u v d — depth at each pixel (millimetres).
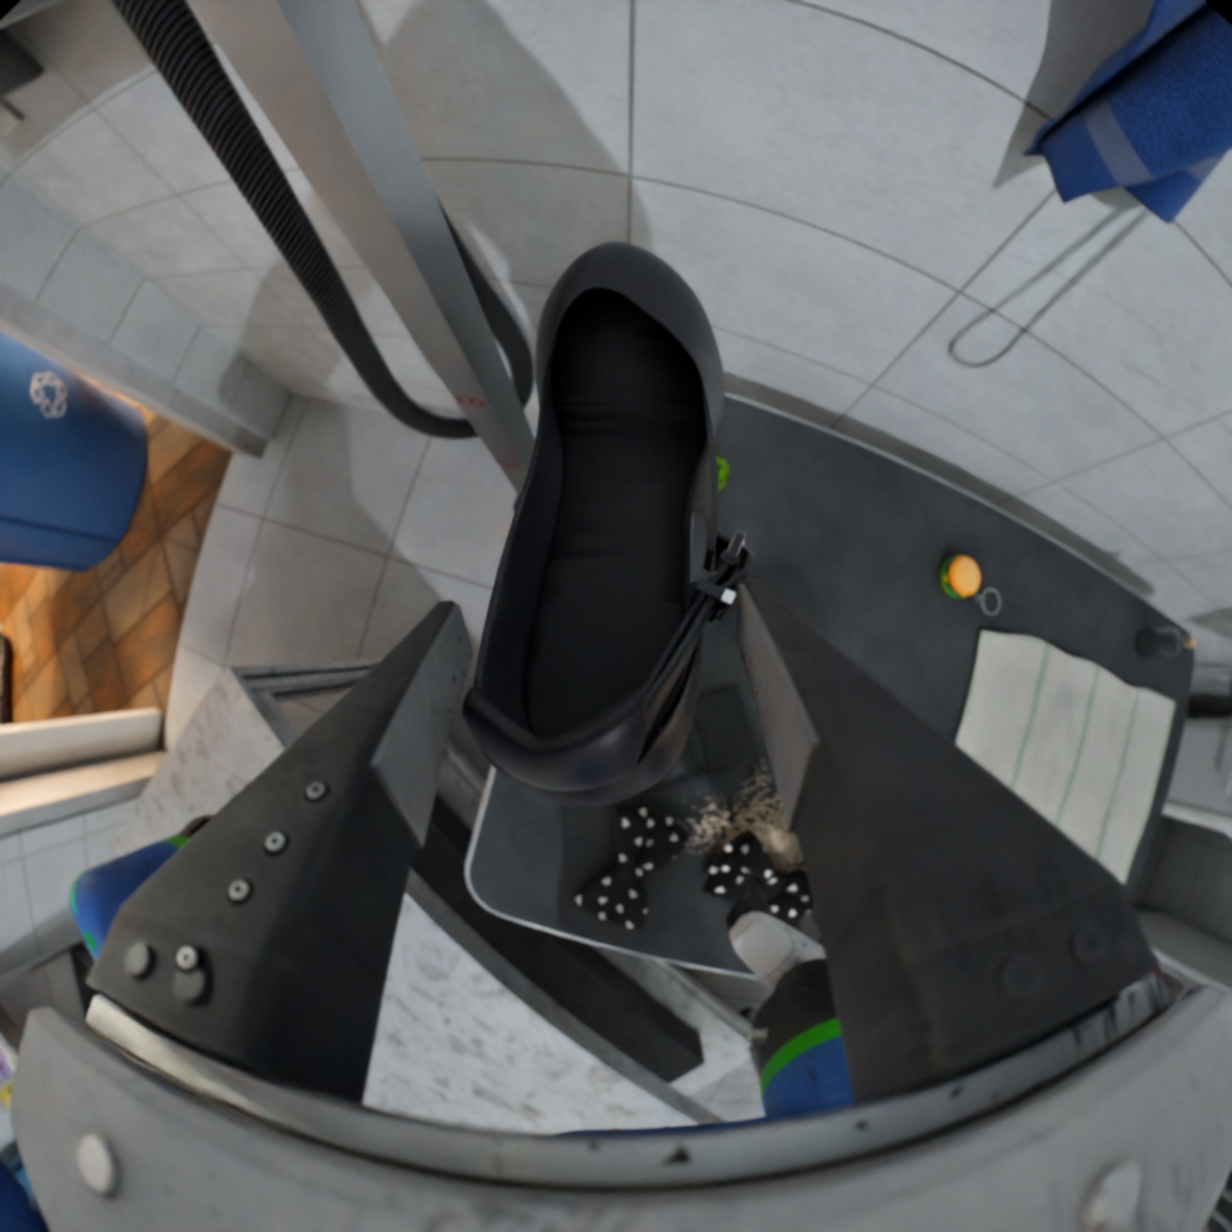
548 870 496
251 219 424
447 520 1134
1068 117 114
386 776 66
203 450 1152
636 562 172
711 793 496
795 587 501
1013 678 491
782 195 309
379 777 65
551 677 162
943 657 497
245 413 1010
